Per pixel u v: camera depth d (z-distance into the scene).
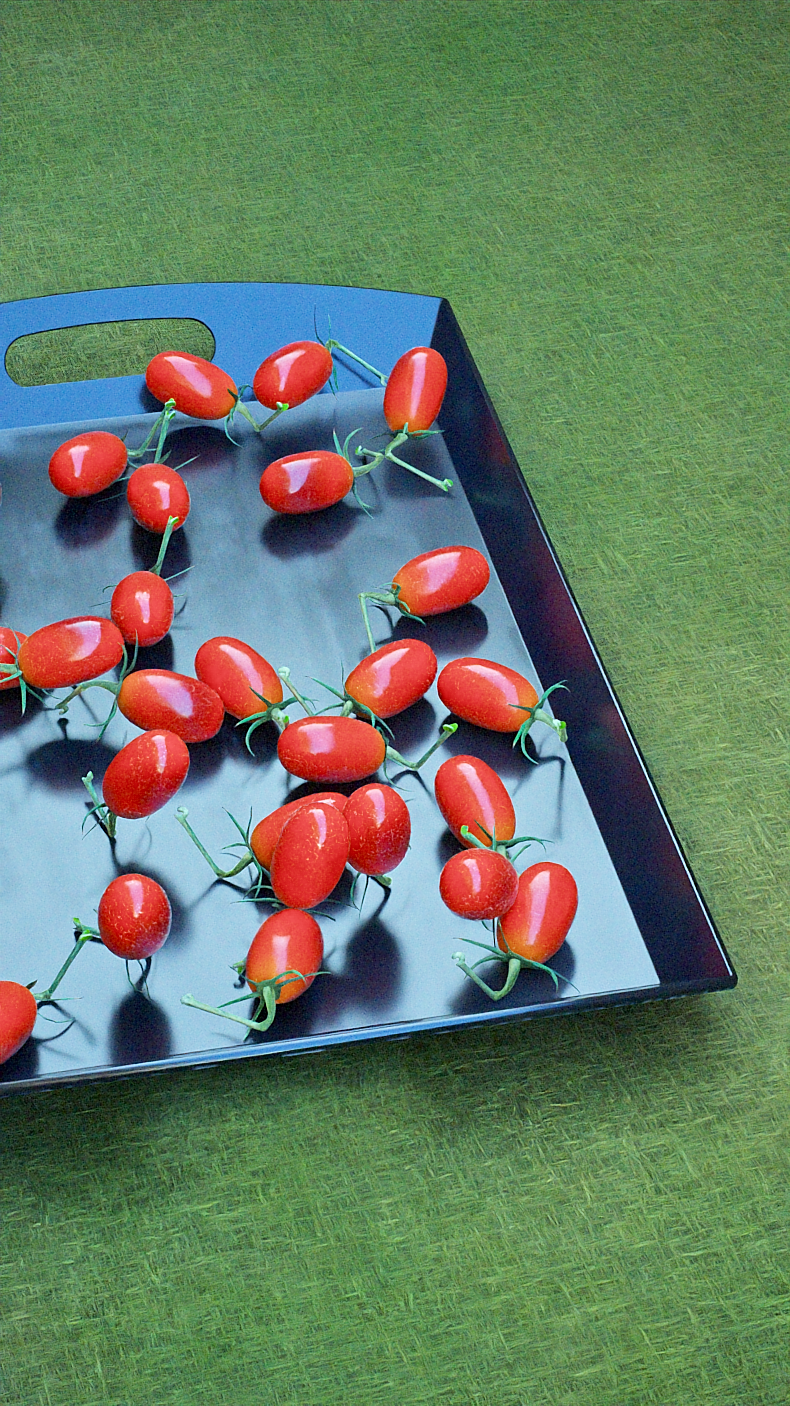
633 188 1.614
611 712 1.229
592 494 1.400
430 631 1.309
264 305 1.449
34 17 1.755
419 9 1.771
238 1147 1.088
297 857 1.131
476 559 1.308
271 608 1.320
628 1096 1.109
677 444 1.432
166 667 1.288
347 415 1.435
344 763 1.214
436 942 1.161
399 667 1.250
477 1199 1.070
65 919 1.169
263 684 1.244
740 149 1.648
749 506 1.394
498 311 1.518
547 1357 1.017
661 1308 1.034
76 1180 1.076
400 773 1.237
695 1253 1.052
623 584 1.348
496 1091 1.111
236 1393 1.005
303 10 1.767
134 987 1.135
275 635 1.306
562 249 1.565
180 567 1.342
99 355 1.482
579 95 1.694
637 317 1.516
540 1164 1.083
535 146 1.648
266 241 1.566
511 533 1.341
